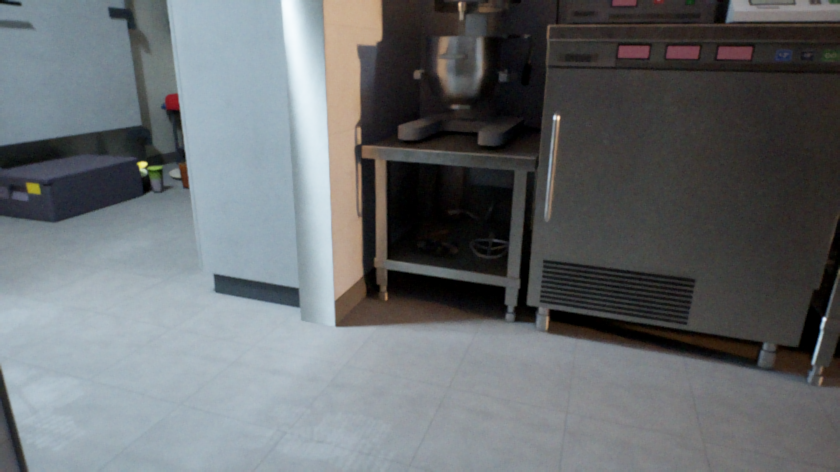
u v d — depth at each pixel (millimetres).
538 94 2091
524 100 2115
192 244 2421
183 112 1742
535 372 1480
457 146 1704
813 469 1144
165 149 4109
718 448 1202
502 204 2270
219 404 1327
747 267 1379
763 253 1357
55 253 2291
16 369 1460
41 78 3053
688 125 1328
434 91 1764
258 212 1758
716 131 1311
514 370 1488
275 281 1820
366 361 1522
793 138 1263
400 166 2130
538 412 1315
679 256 1426
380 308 1839
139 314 1773
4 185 2712
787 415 1317
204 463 1137
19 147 2981
